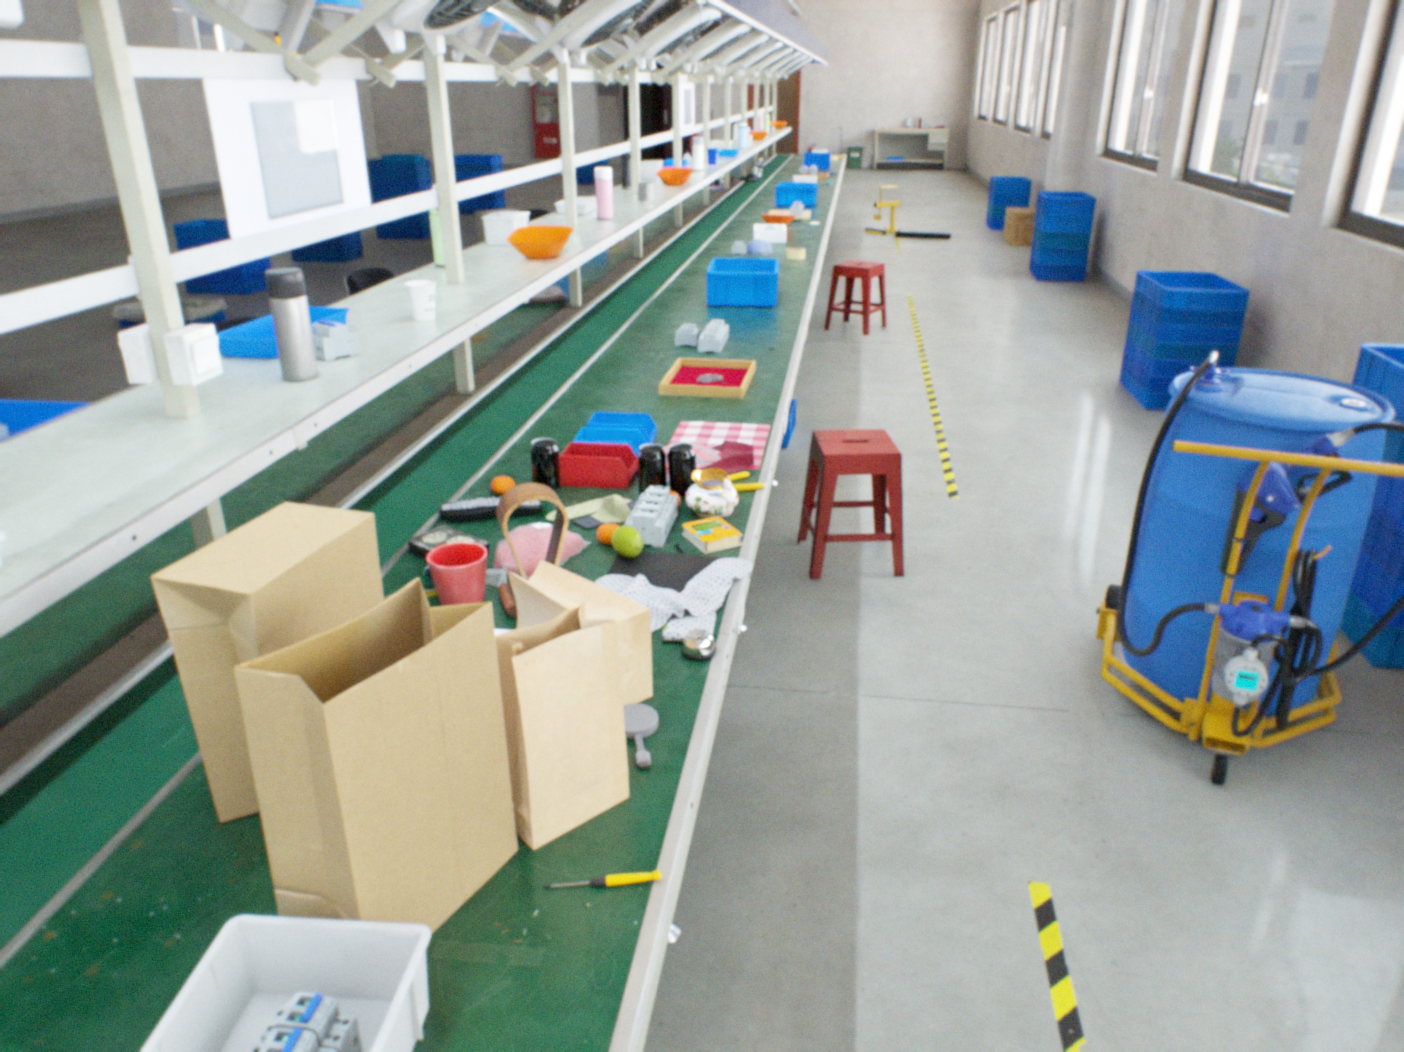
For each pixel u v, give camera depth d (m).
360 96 21.995
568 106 4.003
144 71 1.686
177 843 1.286
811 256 5.662
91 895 1.204
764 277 4.332
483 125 22.365
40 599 1.203
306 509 1.378
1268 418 2.404
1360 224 4.632
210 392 1.939
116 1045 1.016
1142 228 7.873
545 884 1.221
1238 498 2.419
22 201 13.237
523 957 1.119
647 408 3.010
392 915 1.087
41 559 1.258
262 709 1.022
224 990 1.011
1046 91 12.727
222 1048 1.005
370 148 22.575
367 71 2.437
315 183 2.245
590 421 2.660
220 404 1.866
